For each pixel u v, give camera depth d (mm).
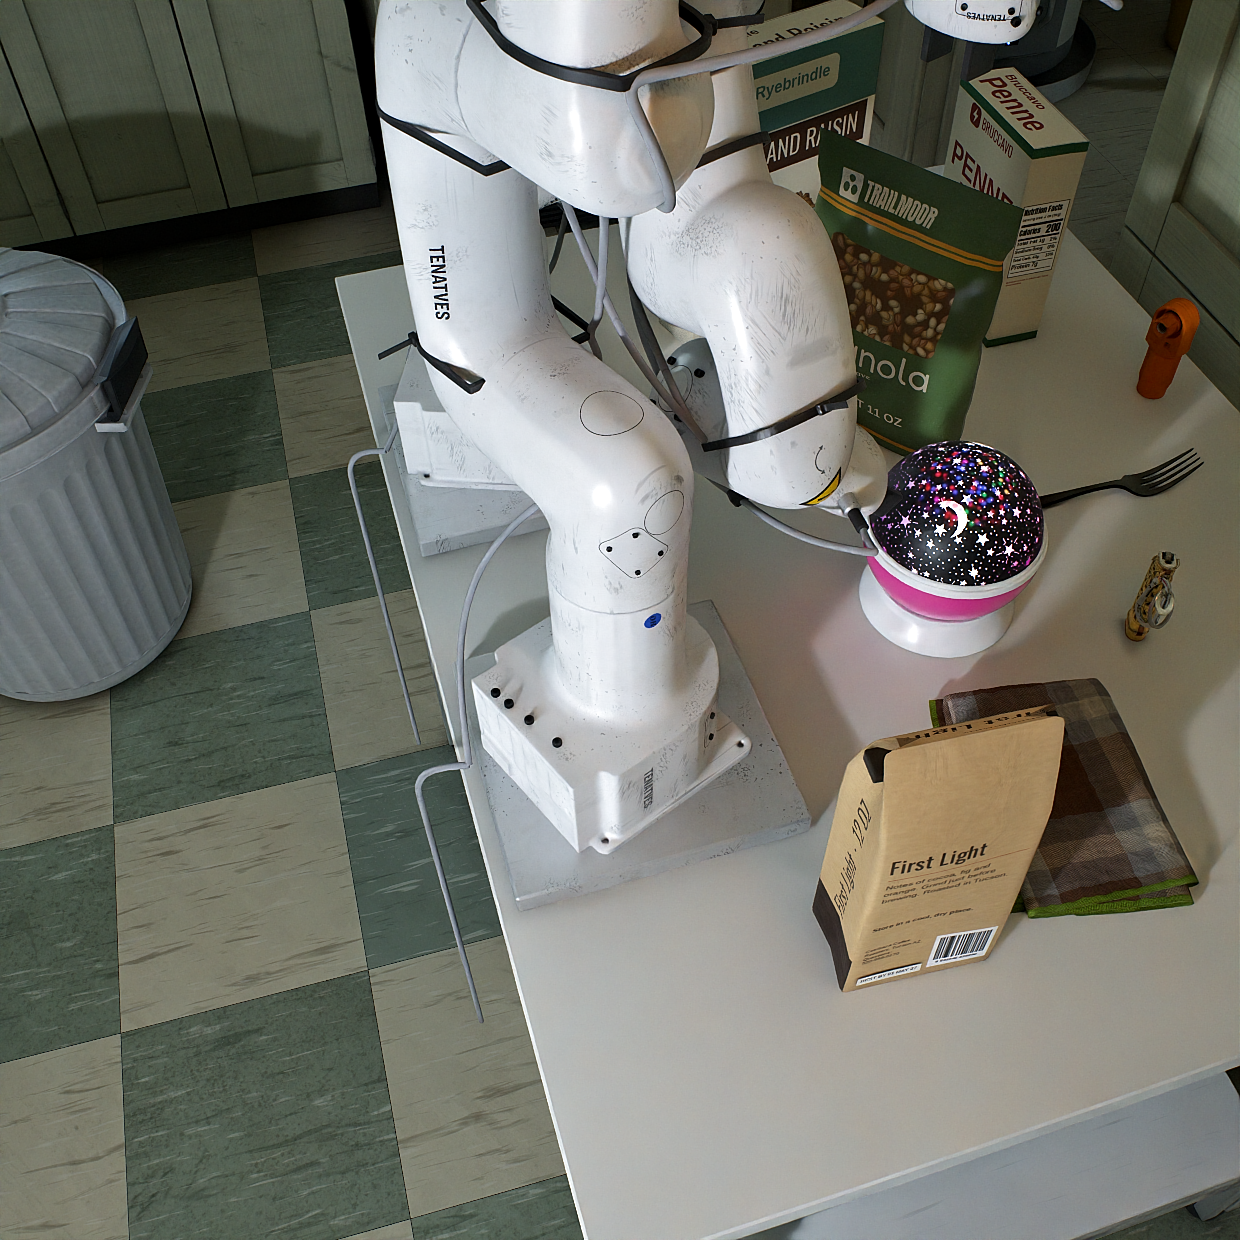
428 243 616
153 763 1759
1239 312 1142
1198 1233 1336
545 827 798
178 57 2229
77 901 1623
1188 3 2918
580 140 465
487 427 660
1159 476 1005
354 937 1584
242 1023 1514
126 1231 1362
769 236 594
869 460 761
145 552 1731
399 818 1693
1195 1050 714
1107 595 935
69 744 1782
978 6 579
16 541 1540
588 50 442
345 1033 1503
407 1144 1418
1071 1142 1177
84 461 1543
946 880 649
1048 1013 731
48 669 1738
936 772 593
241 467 2142
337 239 2575
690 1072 714
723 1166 680
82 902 1622
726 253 599
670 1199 670
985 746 592
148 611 1786
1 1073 1478
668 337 1141
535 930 773
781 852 803
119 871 1650
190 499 2095
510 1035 1498
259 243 2573
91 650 1743
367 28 2463
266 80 2312
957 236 892
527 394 642
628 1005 740
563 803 756
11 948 1582
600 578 659
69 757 1768
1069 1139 1179
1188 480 1011
